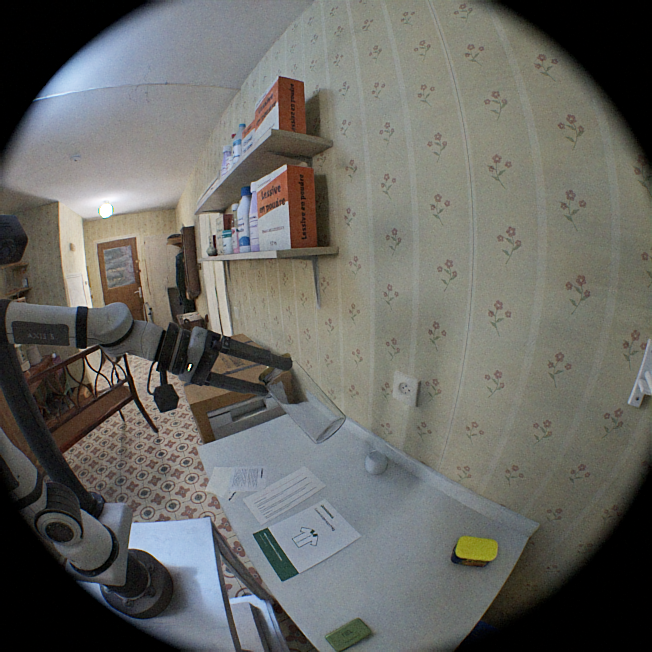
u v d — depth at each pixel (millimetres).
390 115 468
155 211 3994
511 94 252
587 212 229
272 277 1113
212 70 856
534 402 355
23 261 1646
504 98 266
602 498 206
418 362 575
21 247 183
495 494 423
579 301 271
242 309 1556
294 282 965
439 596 265
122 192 2448
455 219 430
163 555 345
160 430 1987
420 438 603
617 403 216
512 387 392
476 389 459
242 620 480
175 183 2733
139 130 1235
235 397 865
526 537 324
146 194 2856
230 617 250
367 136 539
